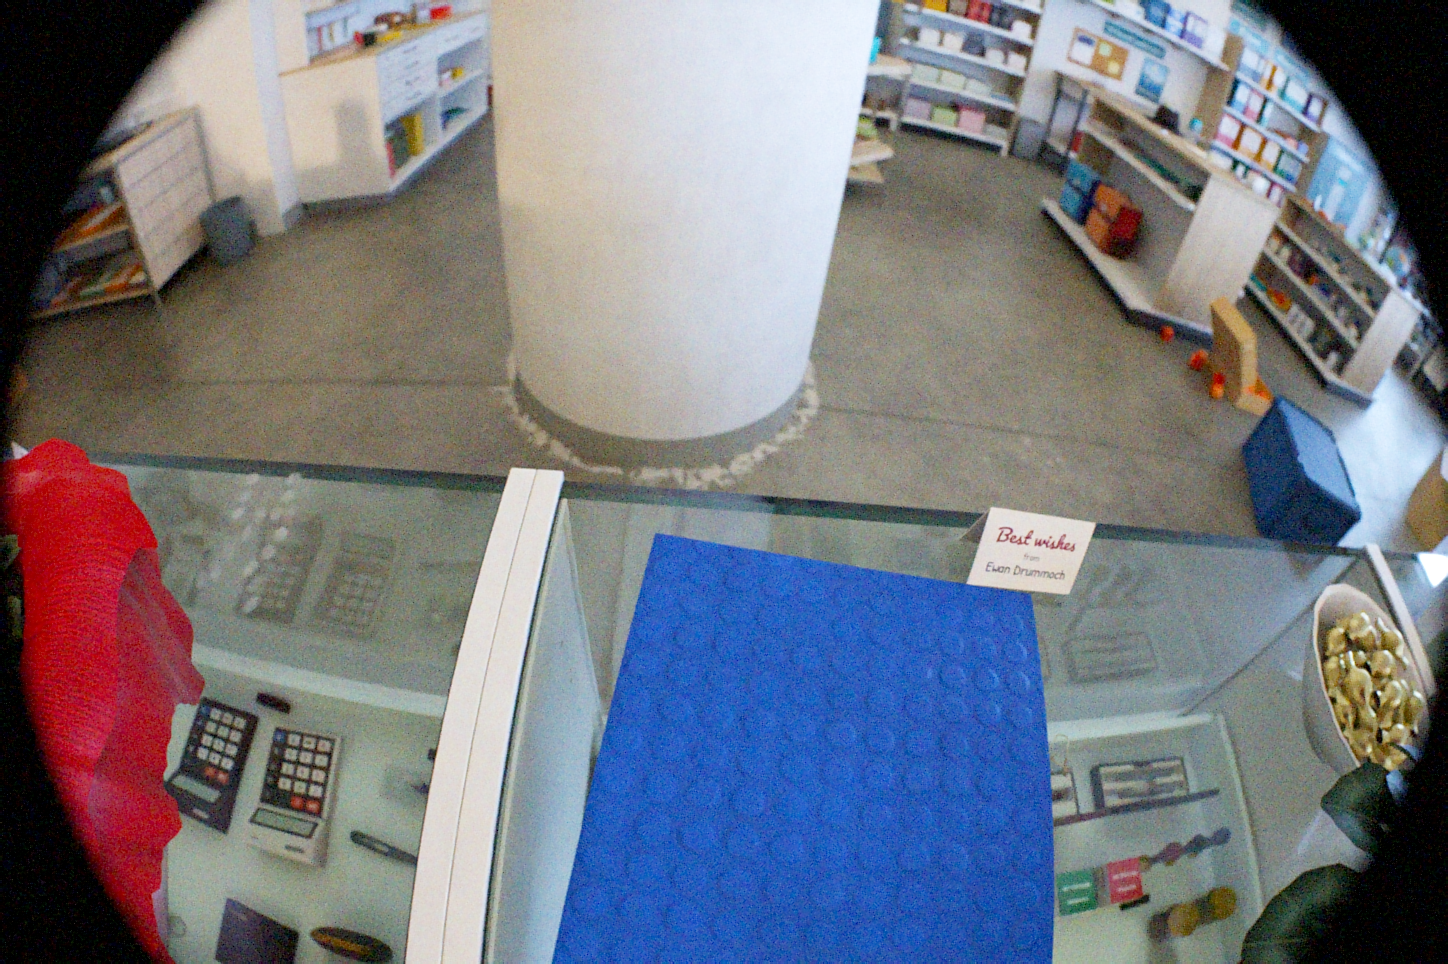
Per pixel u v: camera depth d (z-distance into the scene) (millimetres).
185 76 1802
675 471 1761
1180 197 2265
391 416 1802
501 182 1338
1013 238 3195
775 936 263
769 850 292
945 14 3585
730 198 1206
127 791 160
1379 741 258
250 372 1896
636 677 348
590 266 1318
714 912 269
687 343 1465
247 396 1813
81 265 2350
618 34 919
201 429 1692
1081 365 2393
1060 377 2304
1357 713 299
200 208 2294
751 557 409
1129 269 2971
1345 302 2809
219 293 2258
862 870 288
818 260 1517
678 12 885
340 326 2095
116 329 2075
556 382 1626
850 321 2347
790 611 386
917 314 2448
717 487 1738
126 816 155
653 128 1064
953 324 2437
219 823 544
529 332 1576
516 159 1215
